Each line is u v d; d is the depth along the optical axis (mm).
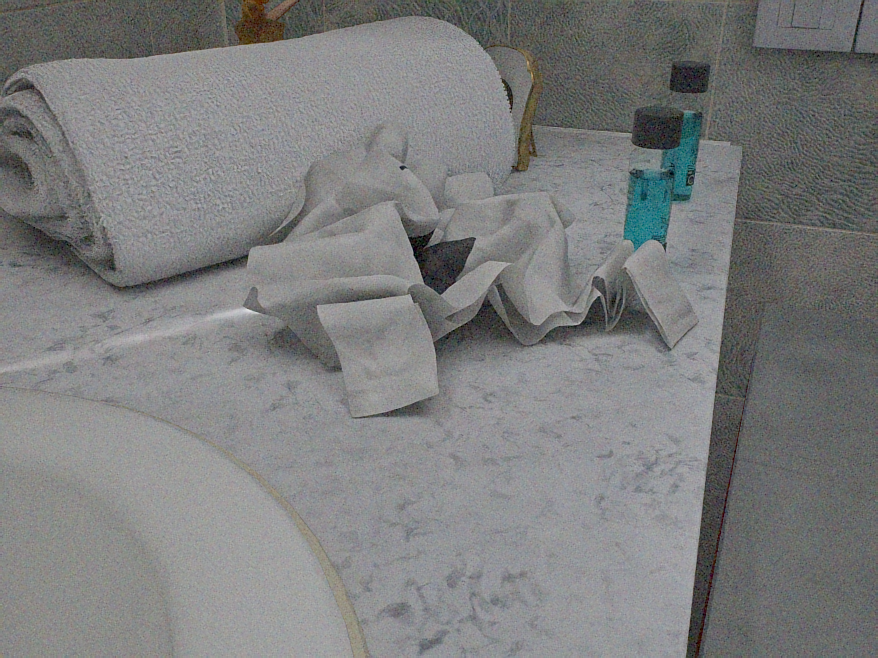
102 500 332
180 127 504
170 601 282
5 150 558
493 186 677
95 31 775
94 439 355
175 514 313
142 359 440
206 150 509
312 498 339
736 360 932
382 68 597
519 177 733
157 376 424
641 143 491
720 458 989
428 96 608
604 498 340
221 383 419
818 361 611
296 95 551
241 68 549
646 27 820
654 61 830
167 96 509
